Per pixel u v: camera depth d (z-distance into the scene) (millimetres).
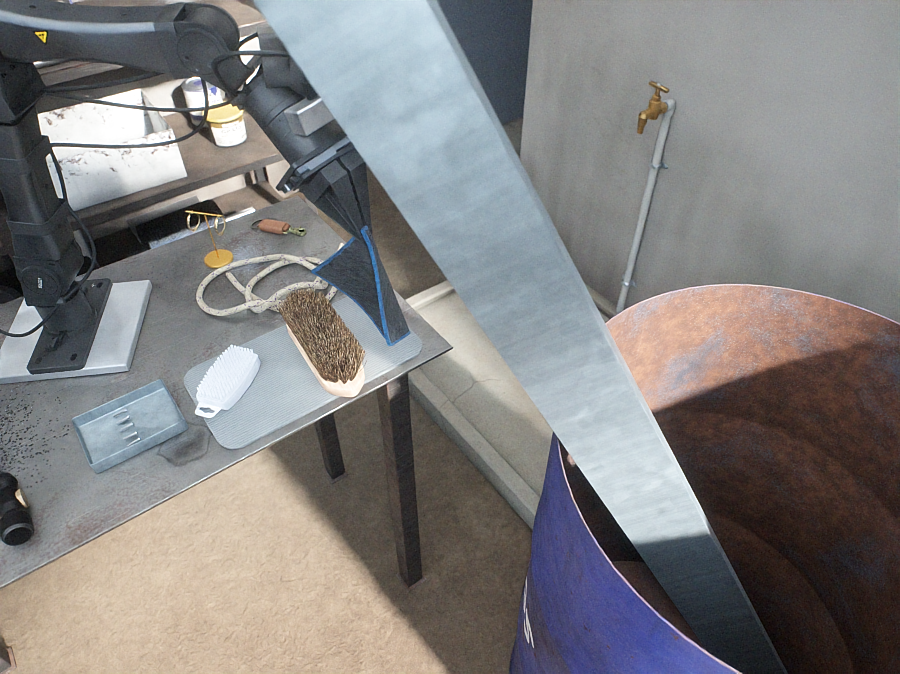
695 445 1227
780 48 1340
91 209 1807
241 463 1783
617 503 835
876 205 1318
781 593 1325
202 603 1515
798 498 1183
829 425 1058
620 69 1693
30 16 657
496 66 2883
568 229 2139
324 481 1743
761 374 1067
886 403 964
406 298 2250
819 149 1363
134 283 1057
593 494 1296
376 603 1514
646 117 1551
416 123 491
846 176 1342
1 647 1410
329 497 1709
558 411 714
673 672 655
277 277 1091
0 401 907
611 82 1735
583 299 608
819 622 1234
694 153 1618
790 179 1443
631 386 688
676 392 1122
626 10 1602
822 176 1382
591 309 619
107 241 2281
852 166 1324
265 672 1411
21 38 665
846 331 950
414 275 2335
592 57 1752
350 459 1791
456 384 1899
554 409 711
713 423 1175
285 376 933
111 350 953
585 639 788
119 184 1826
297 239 1164
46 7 677
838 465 1086
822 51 1277
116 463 832
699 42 1481
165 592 1534
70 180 1747
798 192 1441
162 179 1886
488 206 540
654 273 1906
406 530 1353
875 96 1235
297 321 948
